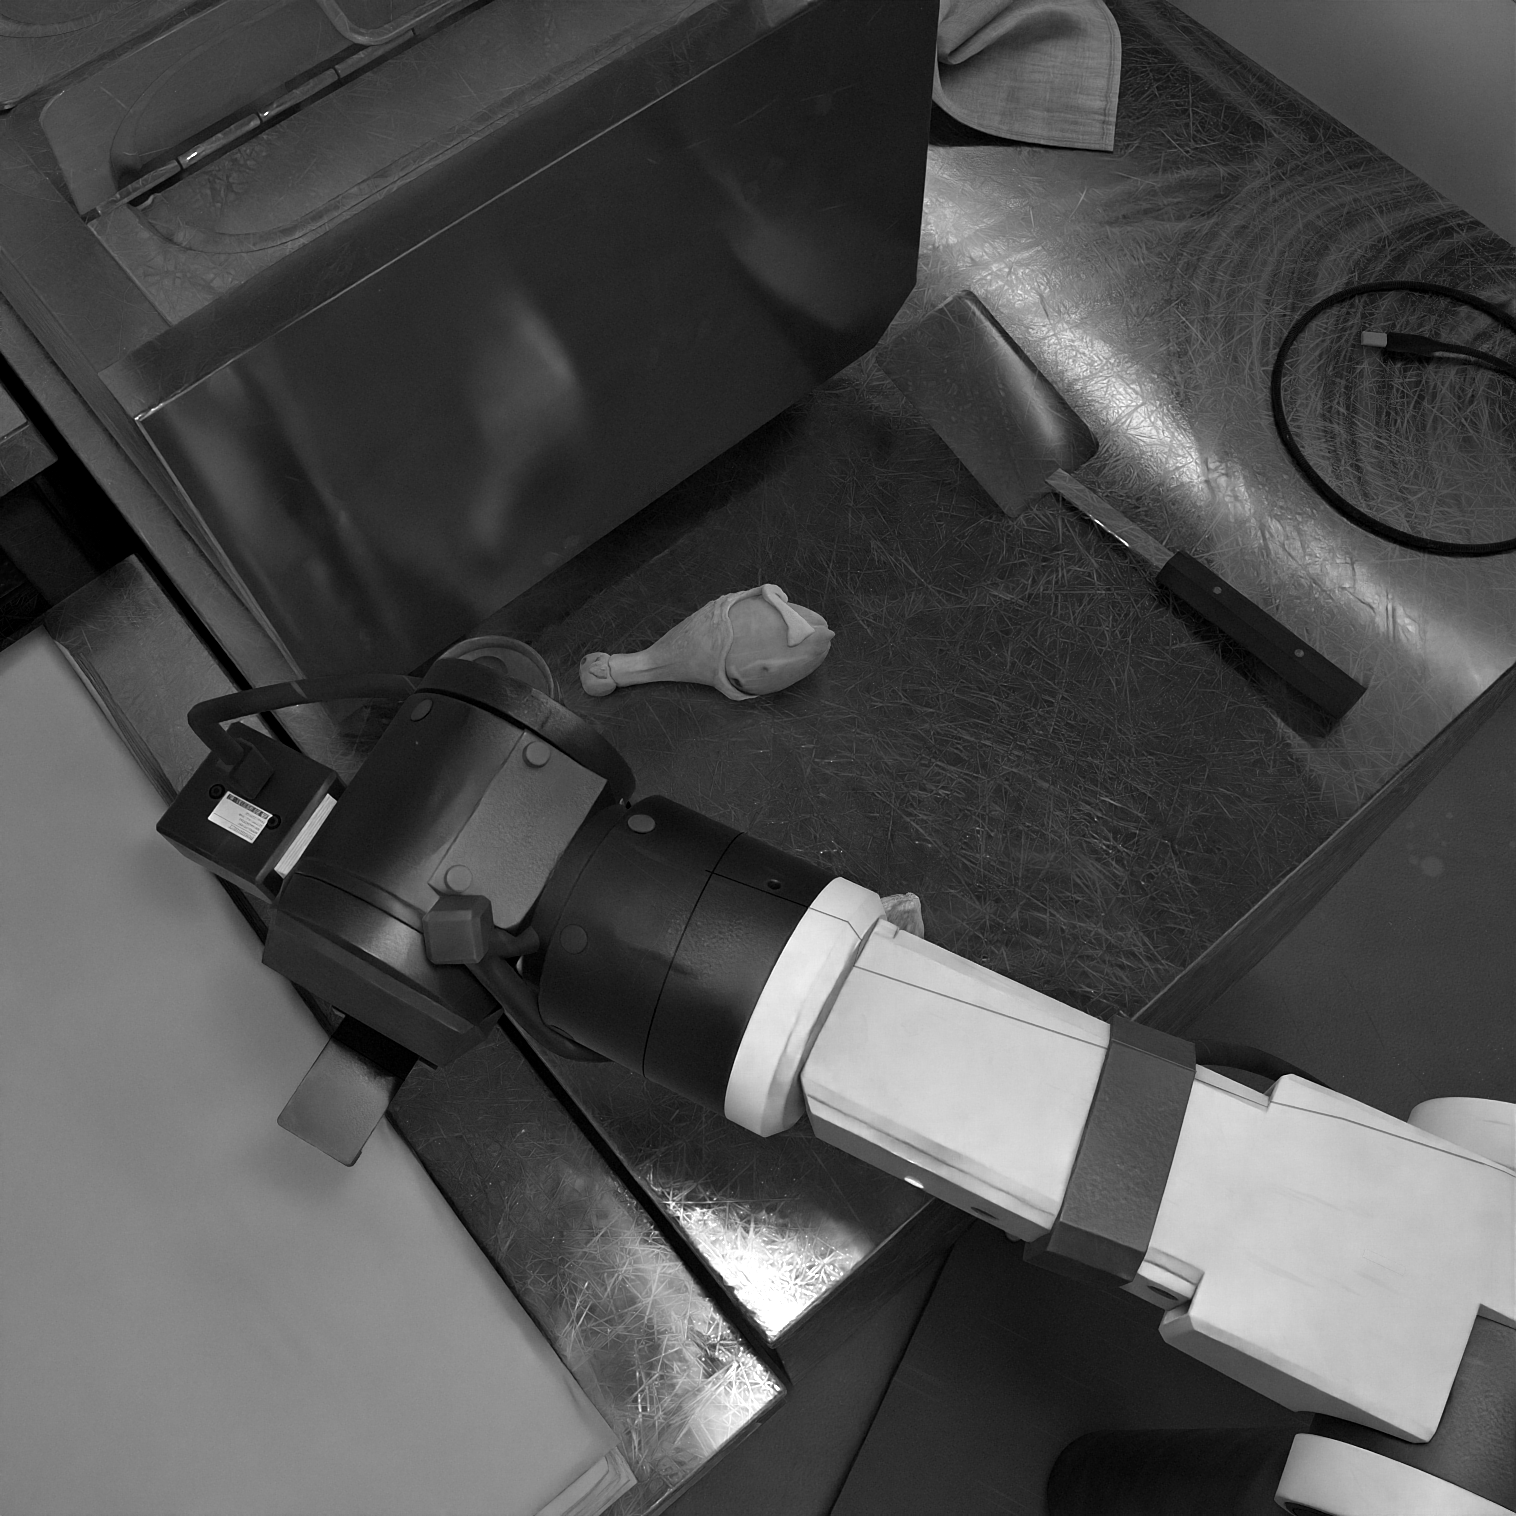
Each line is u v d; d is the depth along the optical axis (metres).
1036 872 0.730
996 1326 1.470
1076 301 0.879
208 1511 0.703
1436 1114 0.315
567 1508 0.700
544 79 0.622
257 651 0.796
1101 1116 0.291
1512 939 1.630
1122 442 0.835
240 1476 0.709
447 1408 0.720
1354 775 0.746
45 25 0.650
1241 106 0.943
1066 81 0.954
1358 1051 1.584
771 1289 0.652
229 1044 0.800
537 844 0.319
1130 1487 1.053
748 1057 0.298
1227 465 0.827
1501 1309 0.273
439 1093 0.804
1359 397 0.844
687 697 0.776
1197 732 0.759
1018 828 0.740
